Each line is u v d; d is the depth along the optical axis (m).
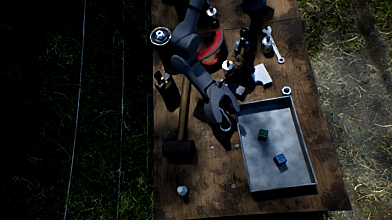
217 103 0.845
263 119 0.966
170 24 1.175
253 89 1.017
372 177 1.646
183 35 0.778
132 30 1.331
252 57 1.067
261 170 0.904
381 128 1.738
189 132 0.987
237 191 0.893
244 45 1.091
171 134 0.993
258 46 1.081
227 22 1.141
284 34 1.085
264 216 1.636
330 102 1.836
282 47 1.065
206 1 1.141
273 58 1.053
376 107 1.788
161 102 1.046
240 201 0.881
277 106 0.978
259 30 1.107
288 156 0.910
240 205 0.877
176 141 0.924
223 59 1.080
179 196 0.910
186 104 1.001
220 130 0.975
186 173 0.935
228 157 0.936
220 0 1.186
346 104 1.818
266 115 0.970
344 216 1.590
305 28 2.064
